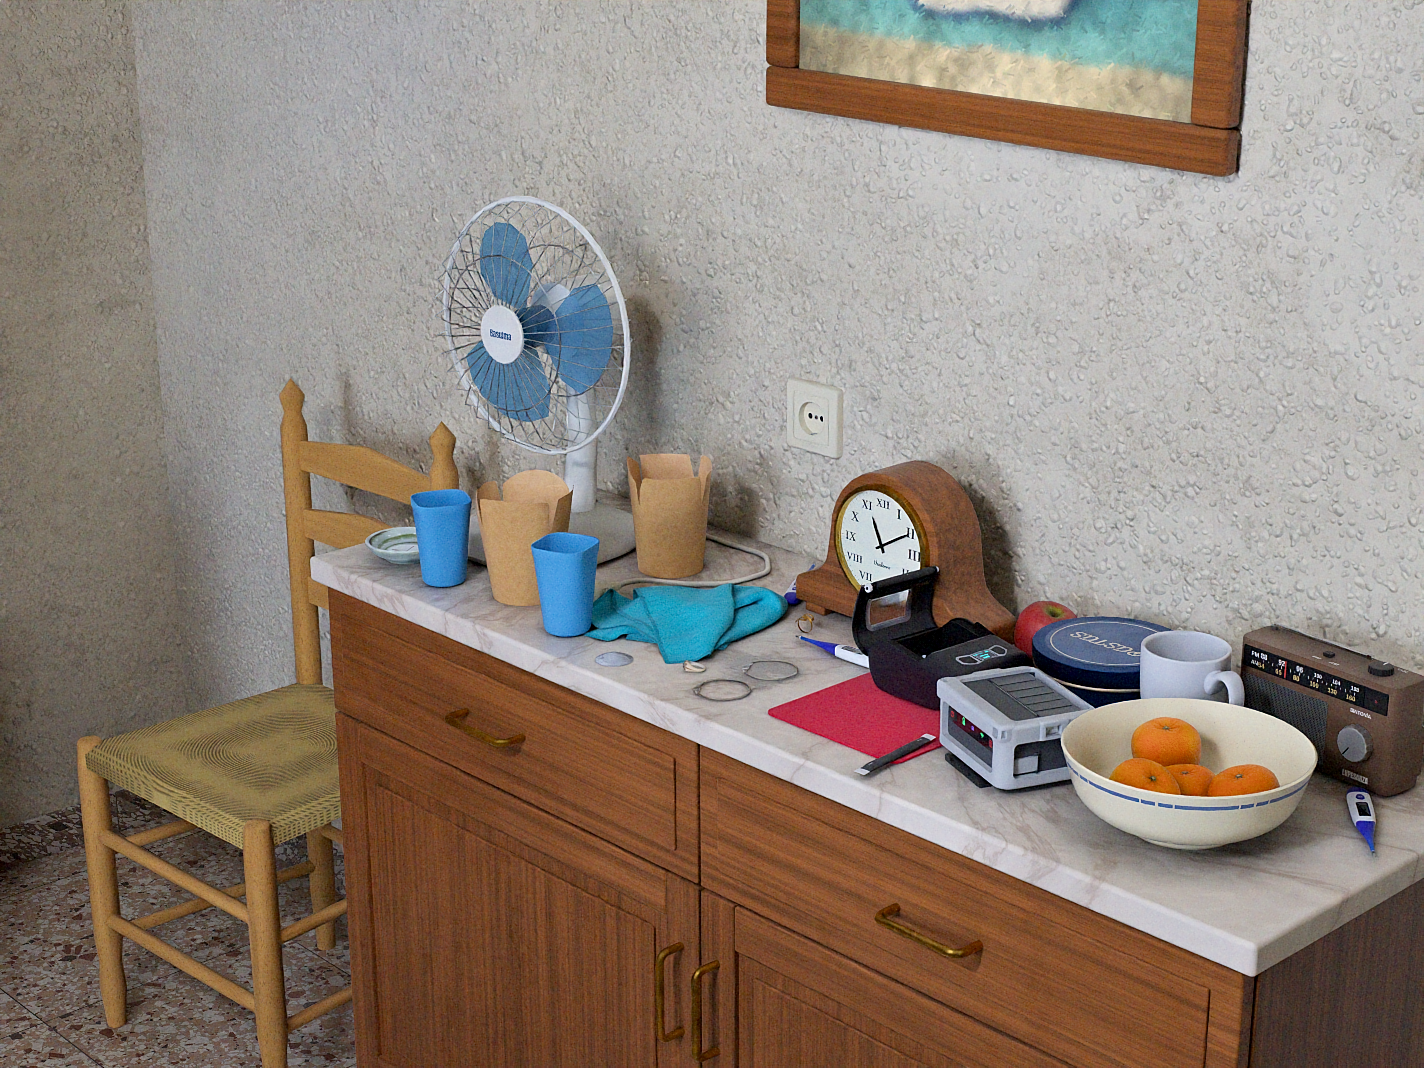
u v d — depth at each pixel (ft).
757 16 8.697
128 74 12.049
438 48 10.158
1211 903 6.329
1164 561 7.852
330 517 10.851
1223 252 7.410
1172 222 7.529
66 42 11.774
